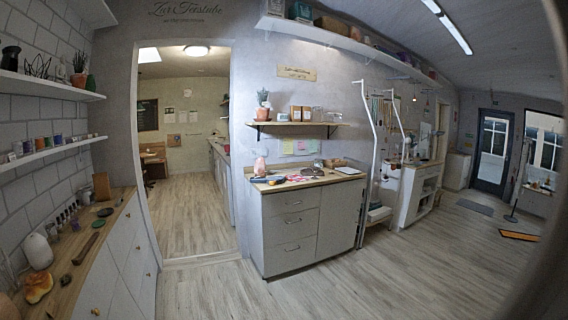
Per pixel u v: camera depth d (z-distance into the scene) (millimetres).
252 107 1626
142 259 1150
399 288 1403
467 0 756
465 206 2847
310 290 1508
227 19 1331
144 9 996
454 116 3650
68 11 430
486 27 946
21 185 329
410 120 2690
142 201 1414
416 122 2789
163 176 4419
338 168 1875
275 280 1631
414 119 2743
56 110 604
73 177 822
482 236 1851
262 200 1379
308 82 1796
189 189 3841
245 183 1719
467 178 3849
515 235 1565
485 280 1134
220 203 3255
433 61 2425
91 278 452
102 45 922
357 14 1606
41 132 484
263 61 1565
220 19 1307
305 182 1506
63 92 547
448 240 1964
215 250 2015
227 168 2281
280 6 1310
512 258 1219
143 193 1479
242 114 1603
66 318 214
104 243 650
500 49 1149
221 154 2641
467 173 3737
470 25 1070
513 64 1258
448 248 1809
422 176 2141
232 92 1584
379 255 1913
